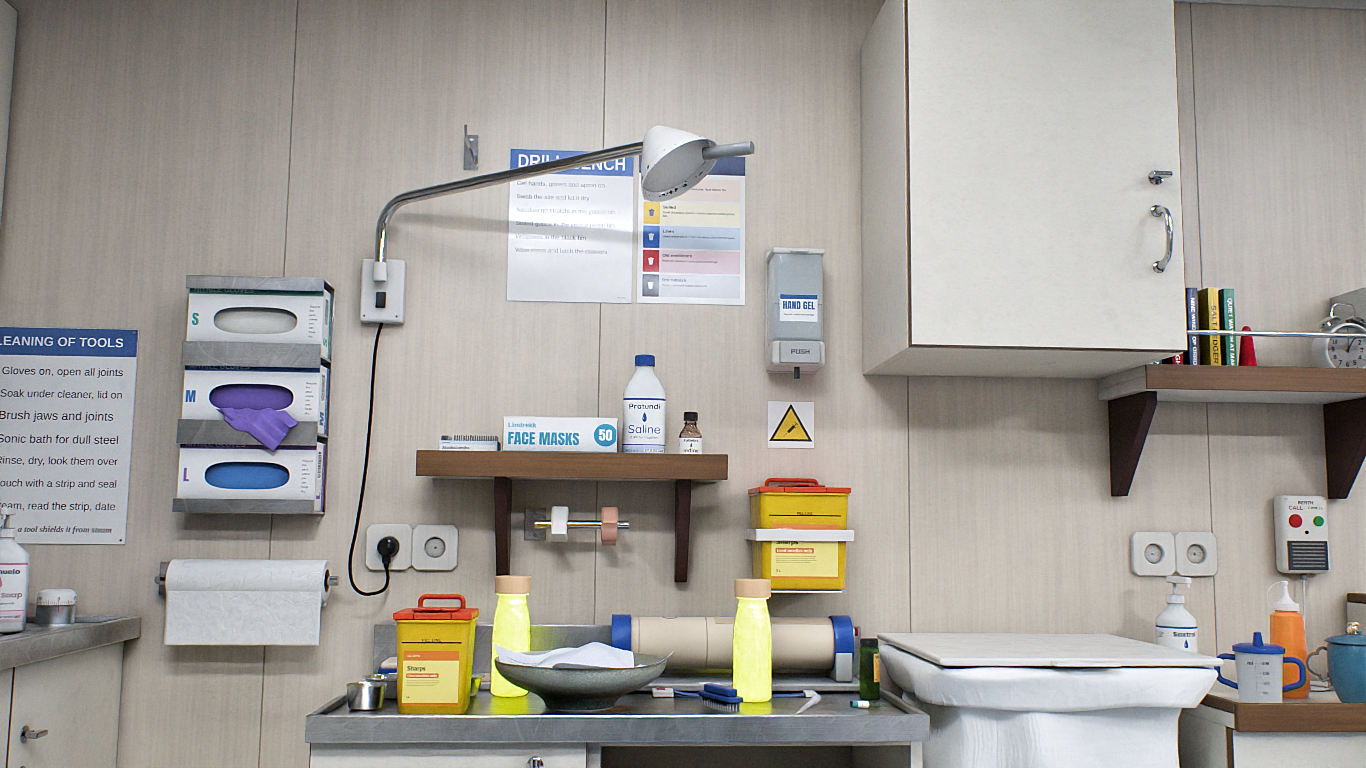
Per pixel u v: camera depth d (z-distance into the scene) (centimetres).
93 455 217.1
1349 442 226.0
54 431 217.1
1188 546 228.5
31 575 214.2
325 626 216.7
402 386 222.7
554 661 181.6
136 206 223.2
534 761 168.3
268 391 215.1
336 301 223.7
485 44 231.5
